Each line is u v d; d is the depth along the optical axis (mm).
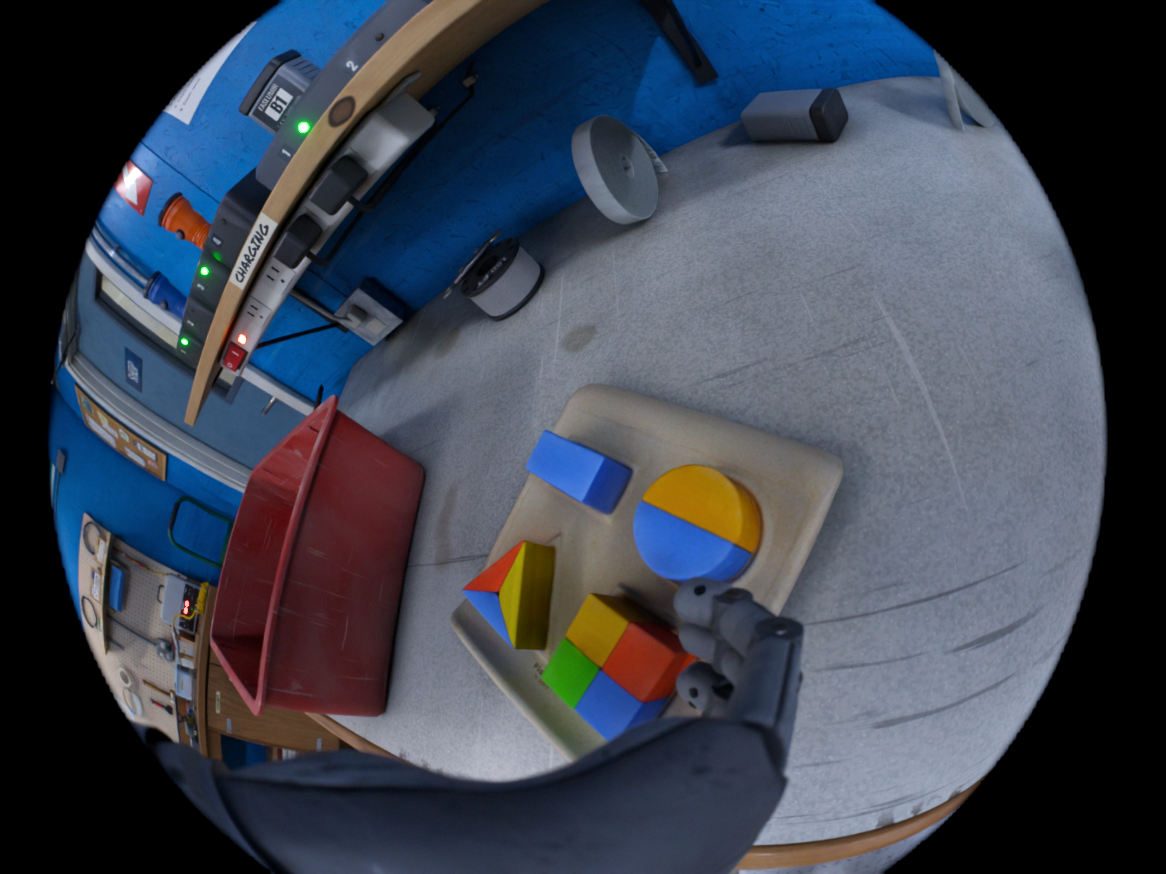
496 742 210
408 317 664
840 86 289
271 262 249
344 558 289
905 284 182
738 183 310
